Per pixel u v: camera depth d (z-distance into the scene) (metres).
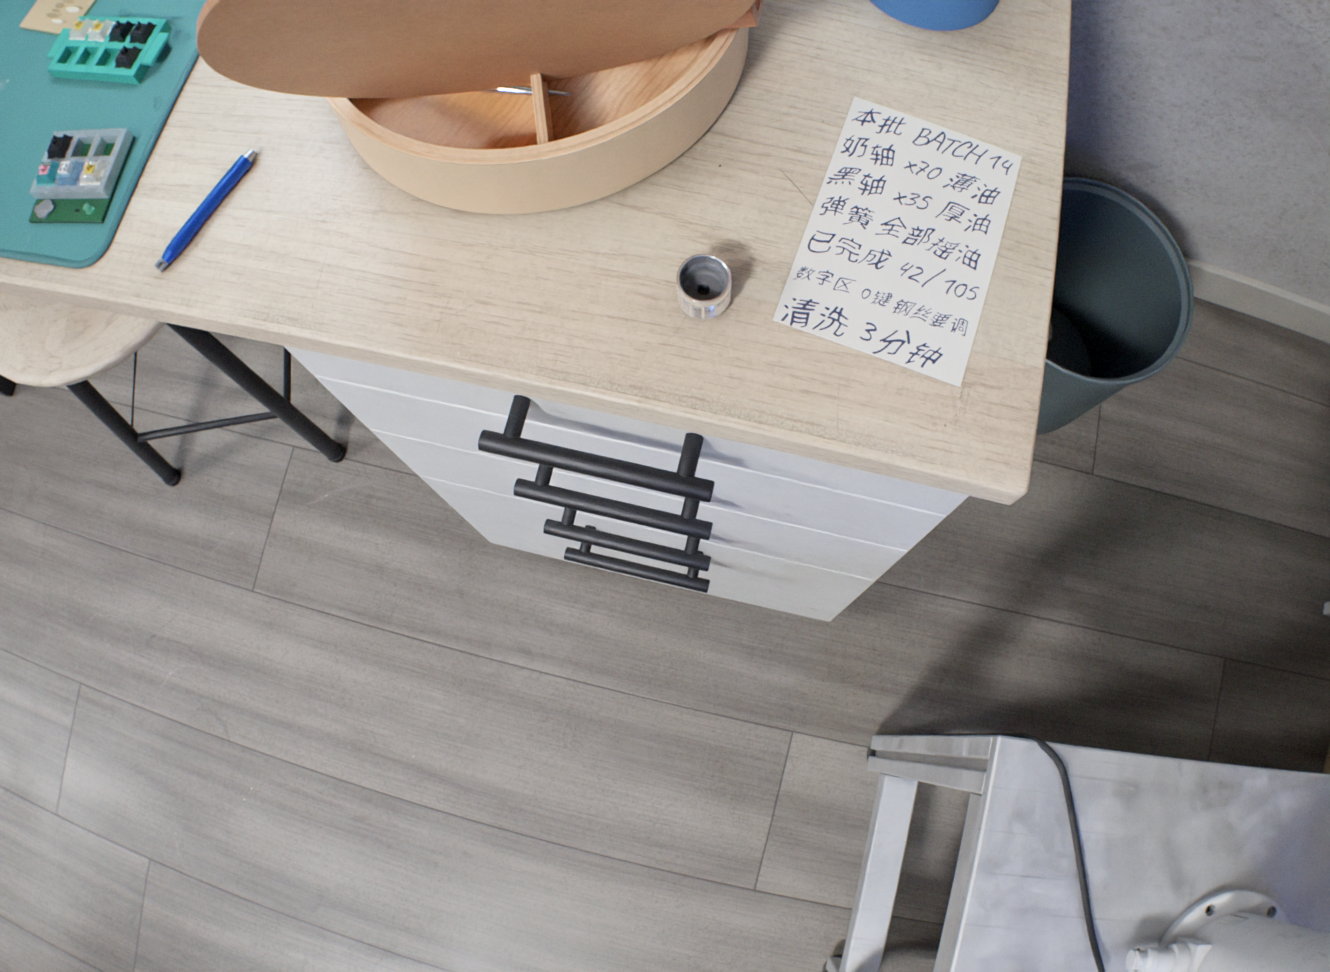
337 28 0.360
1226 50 0.824
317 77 0.420
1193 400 1.250
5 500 1.254
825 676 1.187
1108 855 0.623
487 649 1.201
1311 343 1.266
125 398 1.281
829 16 0.535
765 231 0.505
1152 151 1.027
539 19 0.393
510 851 1.149
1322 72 0.791
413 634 1.206
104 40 0.535
